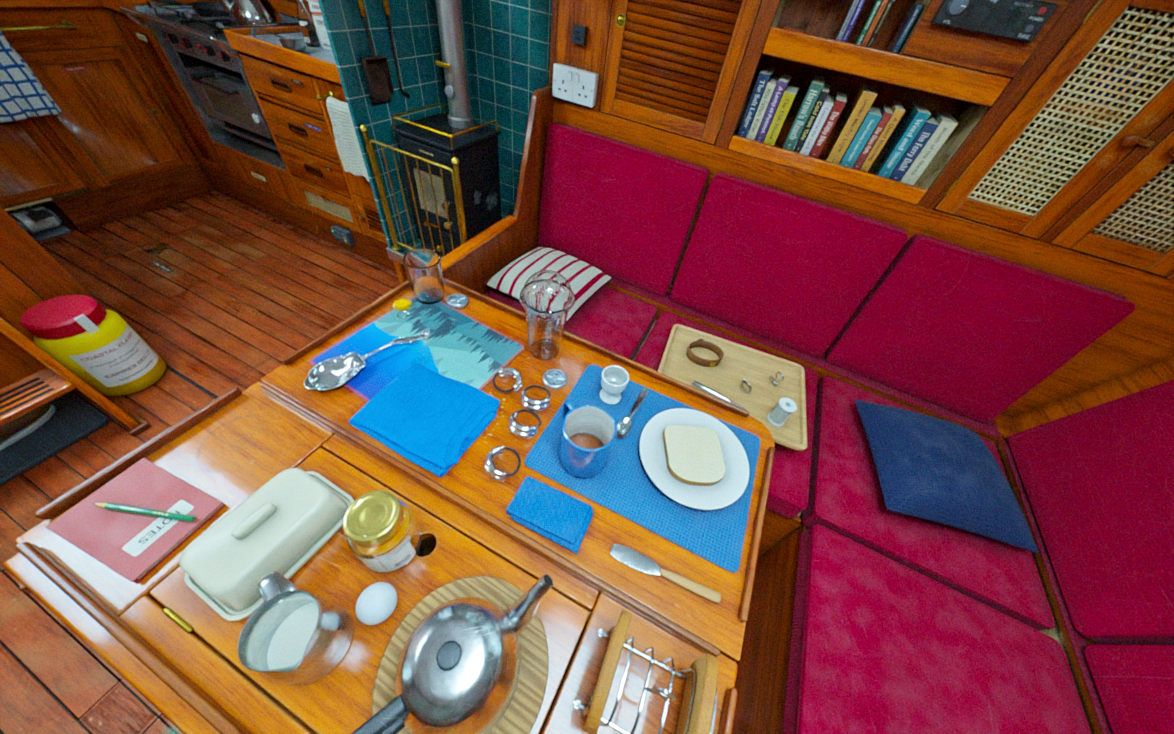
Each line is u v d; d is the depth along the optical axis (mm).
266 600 399
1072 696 766
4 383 1251
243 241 2084
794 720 705
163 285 1790
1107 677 760
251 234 2135
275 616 415
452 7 1052
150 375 1420
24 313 1189
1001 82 853
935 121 983
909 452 990
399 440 612
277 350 1622
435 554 522
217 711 386
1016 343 1074
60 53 1709
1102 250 948
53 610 451
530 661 450
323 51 1571
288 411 637
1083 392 1144
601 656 470
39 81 1693
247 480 555
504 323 851
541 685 437
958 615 836
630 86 1180
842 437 1132
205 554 439
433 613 392
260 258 2007
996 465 1004
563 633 481
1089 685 775
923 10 866
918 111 959
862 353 1268
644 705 445
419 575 503
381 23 1099
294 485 503
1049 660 801
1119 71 829
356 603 474
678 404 755
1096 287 987
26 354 1269
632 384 775
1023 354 1083
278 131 1783
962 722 701
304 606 442
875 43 1092
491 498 584
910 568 929
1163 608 749
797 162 1108
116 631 414
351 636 448
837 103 1019
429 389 691
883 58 909
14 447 1225
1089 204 910
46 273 1238
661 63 1111
